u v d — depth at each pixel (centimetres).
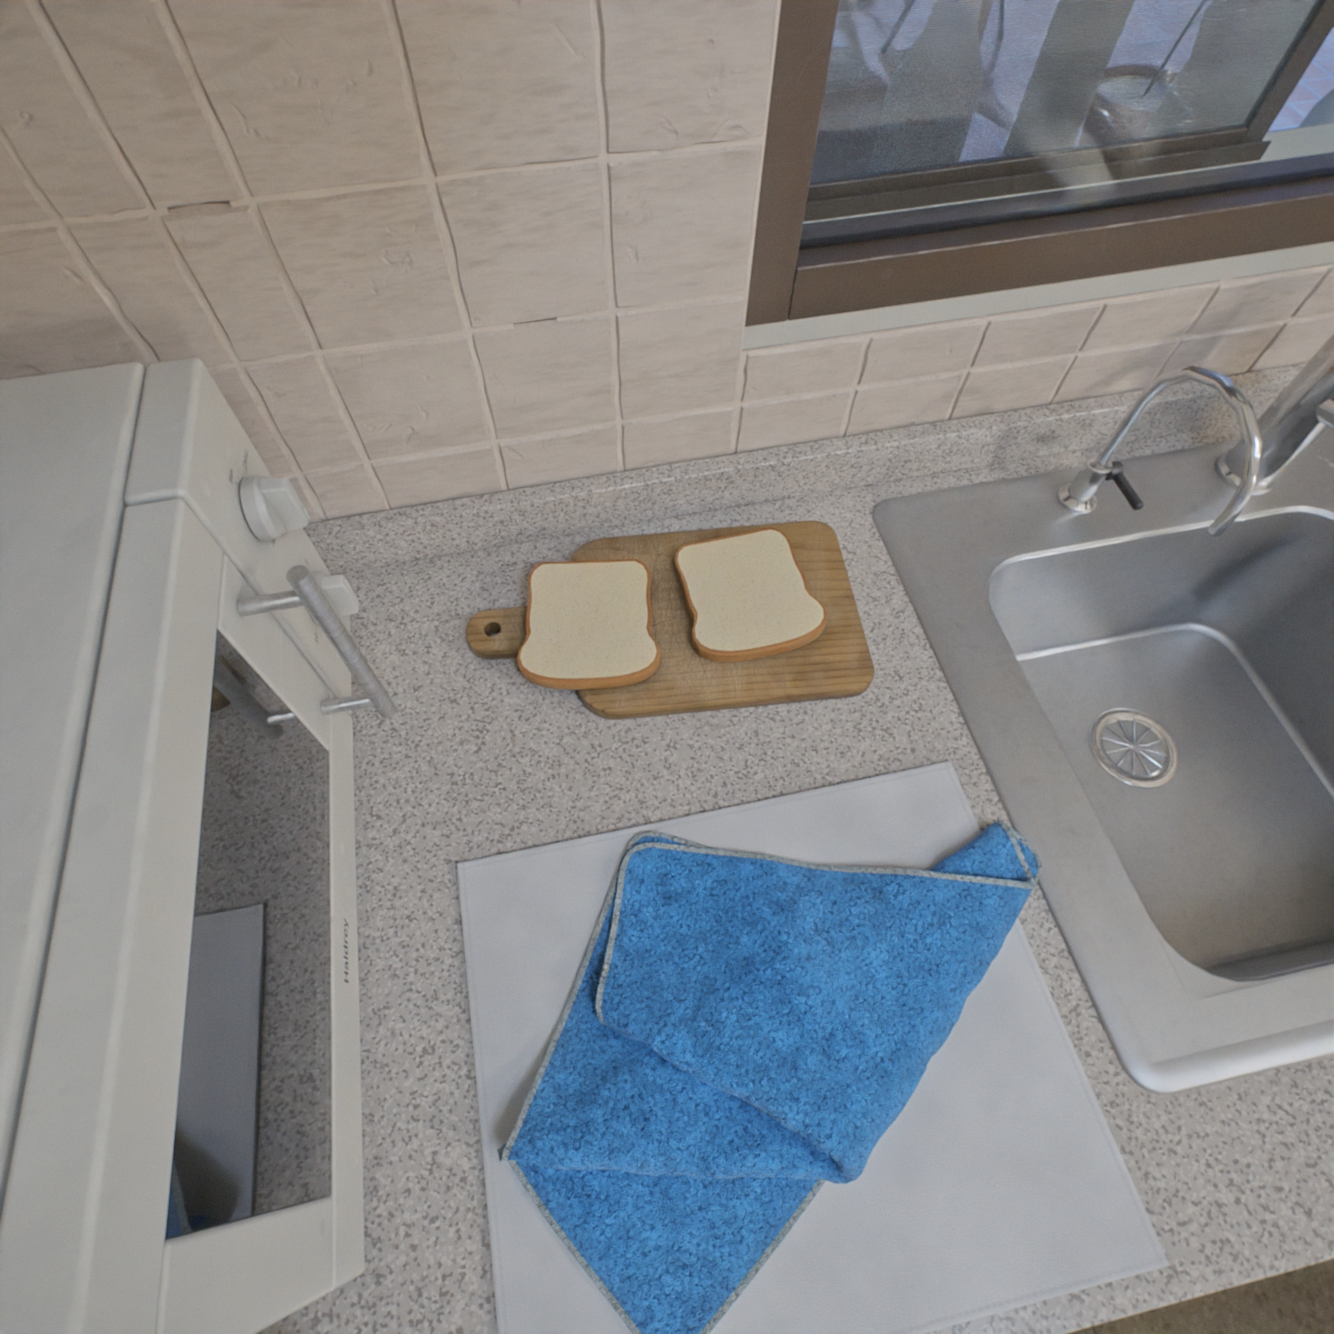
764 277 56.9
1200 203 60.7
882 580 66.7
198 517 39.2
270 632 45.4
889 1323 41.8
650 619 61.4
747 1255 42.9
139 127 38.9
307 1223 36.5
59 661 32.6
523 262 49.0
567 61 40.3
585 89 41.5
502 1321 41.9
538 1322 41.8
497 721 60.2
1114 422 71.7
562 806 56.8
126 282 45.1
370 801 57.0
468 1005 50.1
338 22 37.1
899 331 60.3
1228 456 71.5
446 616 65.1
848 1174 43.1
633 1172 43.6
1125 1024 49.0
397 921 52.7
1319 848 71.8
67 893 28.0
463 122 41.7
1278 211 61.5
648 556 66.1
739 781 57.7
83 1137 24.2
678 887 52.6
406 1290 42.9
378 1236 44.1
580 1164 43.2
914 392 66.0
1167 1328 111.6
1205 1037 48.6
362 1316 42.3
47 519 36.5
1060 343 64.6
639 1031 46.5
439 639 64.0
